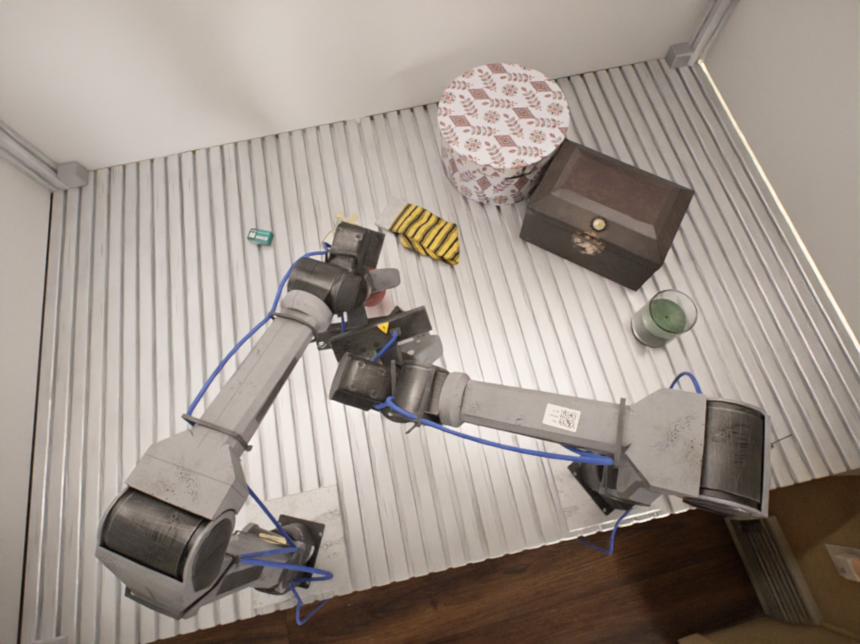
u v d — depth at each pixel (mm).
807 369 819
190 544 347
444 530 759
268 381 428
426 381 458
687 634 1289
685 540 1367
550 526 746
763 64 900
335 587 714
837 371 819
